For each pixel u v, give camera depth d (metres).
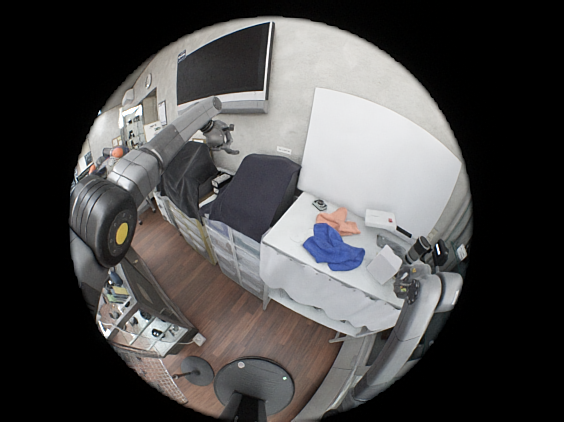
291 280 0.606
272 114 0.664
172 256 1.586
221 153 1.026
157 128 1.165
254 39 0.314
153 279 1.186
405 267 0.305
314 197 0.761
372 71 0.275
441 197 0.354
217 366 0.809
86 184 0.070
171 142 0.221
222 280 1.468
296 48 0.351
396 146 0.419
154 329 0.683
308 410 0.408
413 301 0.140
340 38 0.215
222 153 1.021
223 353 0.919
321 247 0.518
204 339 0.958
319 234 0.572
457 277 0.087
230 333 1.076
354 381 0.429
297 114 0.603
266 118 0.695
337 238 0.545
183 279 1.401
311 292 0.551
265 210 0.680
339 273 0.453
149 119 1.515
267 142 0.787
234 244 0.912
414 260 0.436
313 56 0.356
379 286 0.407
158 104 1.048
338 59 0.315
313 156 0.668
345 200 0.691
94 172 1.001
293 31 0.269
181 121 0.234
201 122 0.293
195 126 0.277
